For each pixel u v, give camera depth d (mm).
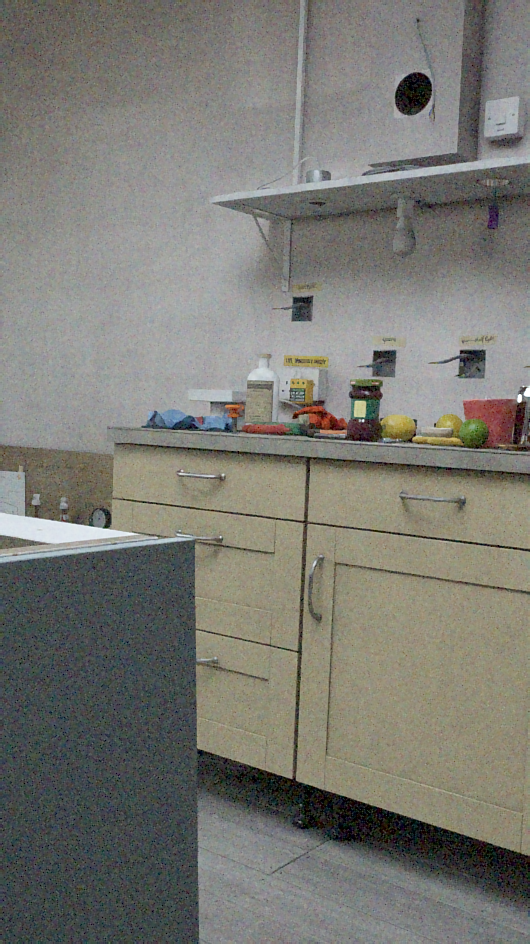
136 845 667
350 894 1960
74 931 623
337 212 2600
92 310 3214
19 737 587
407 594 1975
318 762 2110
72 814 621
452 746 1921
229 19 2838
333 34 2623
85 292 3232
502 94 2336
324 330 2660
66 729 617
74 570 622
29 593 593
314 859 2108
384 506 1997
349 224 2605
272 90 2750
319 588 2099
